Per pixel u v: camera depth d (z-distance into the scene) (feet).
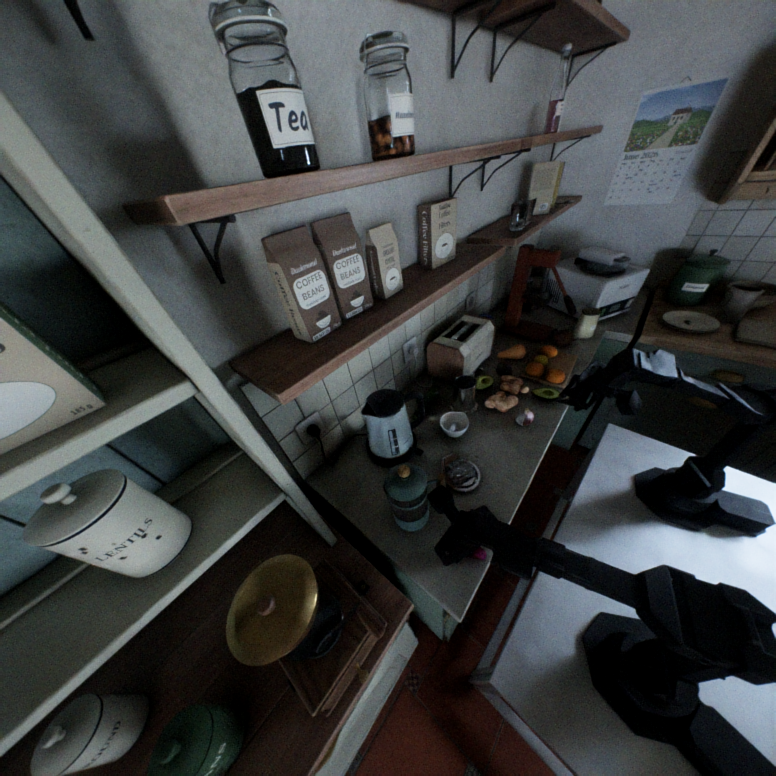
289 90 1.086
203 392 1.061
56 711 1.752
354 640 1.601
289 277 1.586
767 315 3.945
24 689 1.090
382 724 3.457
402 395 2.567
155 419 1.600
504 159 3.672
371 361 2.978
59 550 1.055
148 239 1.364
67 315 1.197
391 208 2.487
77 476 1.425
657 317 4.262
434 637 4.013
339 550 2.277
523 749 3.181
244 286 1.783
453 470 2.513
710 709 1.682
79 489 1.149
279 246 1.529
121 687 1.800
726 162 3.834
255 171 1.598
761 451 3.970
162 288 1.474
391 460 2.791
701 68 3.562
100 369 1.171
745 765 1.526
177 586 1.315
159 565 1.343
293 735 1.554
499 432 2.996
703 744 1.593
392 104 1.491
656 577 1.228
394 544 2.259
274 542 2.395
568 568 1.311
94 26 1.040
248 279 1.786
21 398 0.804
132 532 1.196
